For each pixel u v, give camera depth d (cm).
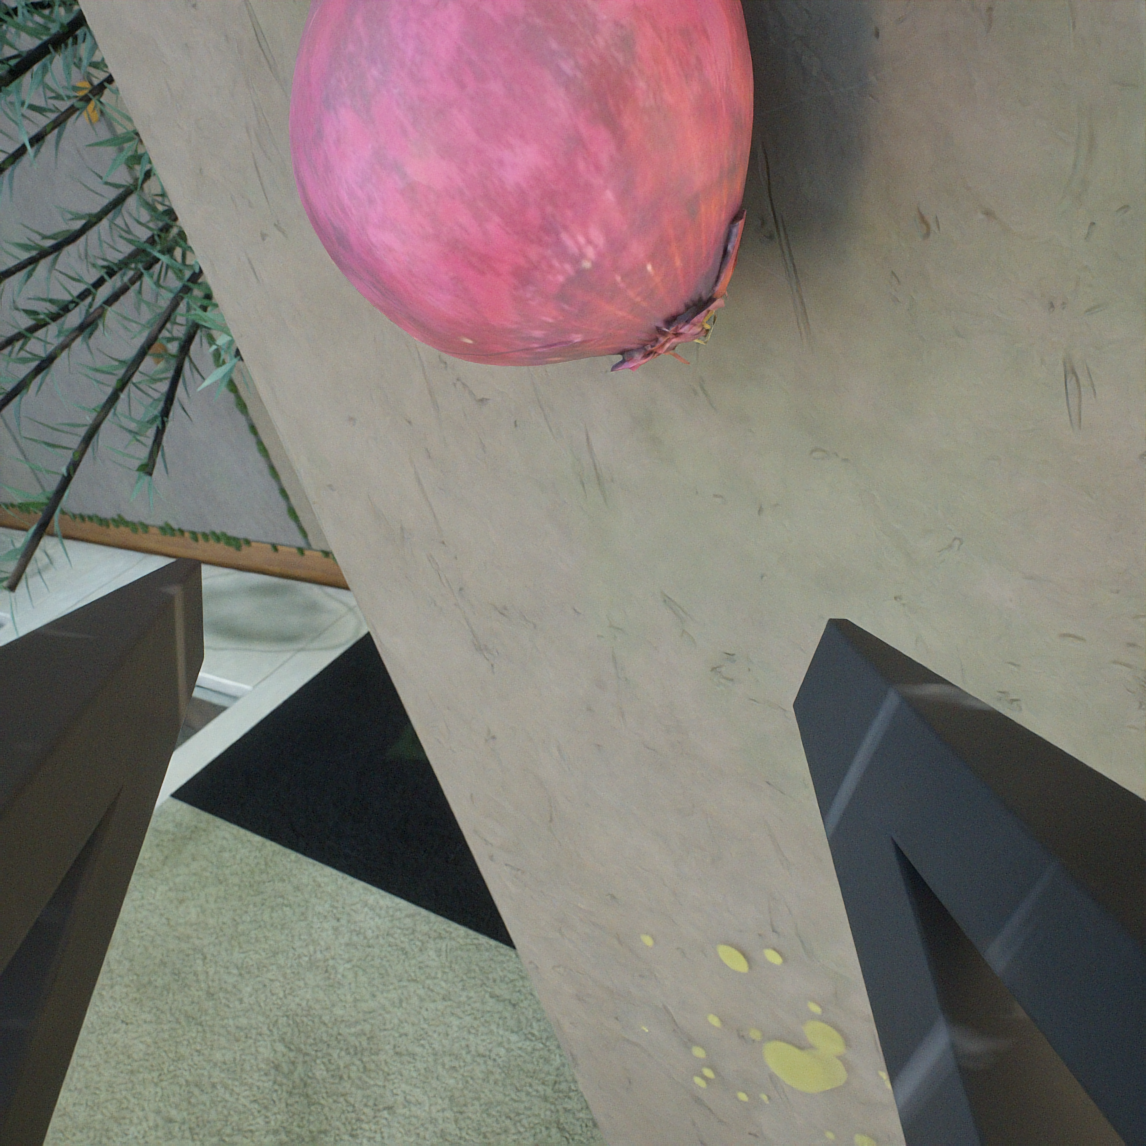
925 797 8.0
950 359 20.1
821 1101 36.9
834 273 20.6
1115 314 18.0
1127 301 17.8
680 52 15.5
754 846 31.6
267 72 26.9
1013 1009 7.8
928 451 21.4
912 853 8.1
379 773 110.5
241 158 29.2
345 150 15.8
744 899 33.4
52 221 153.3
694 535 26.5
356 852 101.6
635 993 40.9
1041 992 6.7
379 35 15.2
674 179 16.1
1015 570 21.7
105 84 61.4
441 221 15.7
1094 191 17.2
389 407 31.0
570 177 15.4
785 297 21.5
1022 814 7.0
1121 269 17.6
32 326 61.5
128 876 8.2
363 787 109.4
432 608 35.2
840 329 21.2
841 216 19.9
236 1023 89.0
